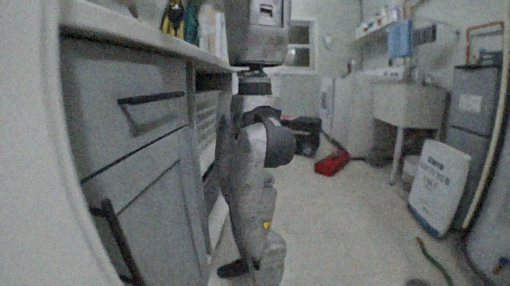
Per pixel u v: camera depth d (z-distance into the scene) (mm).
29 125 64
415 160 1378
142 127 320
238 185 400
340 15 3050
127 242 271
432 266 684
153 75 344
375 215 1153
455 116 924
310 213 1232
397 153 1462
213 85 1206
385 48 2411
